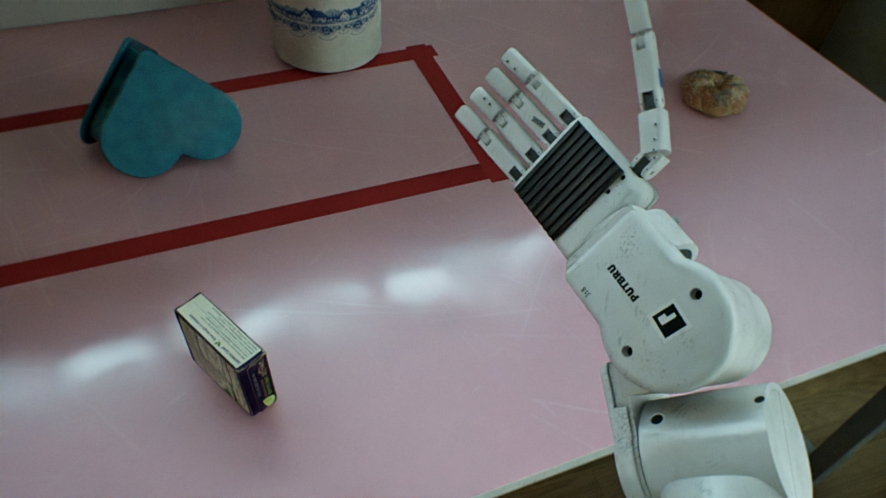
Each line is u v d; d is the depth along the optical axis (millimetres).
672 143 829
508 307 645
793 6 1584
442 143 806
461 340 616
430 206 732
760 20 1048
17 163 744
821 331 645
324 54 858
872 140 854
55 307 618
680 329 383
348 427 553
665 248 396
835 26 1808
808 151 832
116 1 946
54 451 527
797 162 816
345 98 857
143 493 508
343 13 823
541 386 588
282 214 712
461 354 606
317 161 772
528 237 709
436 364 598
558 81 907
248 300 634
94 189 723
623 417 419
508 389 584
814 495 1348
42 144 767
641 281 402
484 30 986
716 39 1002
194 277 649
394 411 564
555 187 497
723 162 809
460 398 576
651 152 460
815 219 750
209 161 763
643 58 466
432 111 848
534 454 545
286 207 720
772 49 991
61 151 761
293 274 658
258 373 519
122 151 706
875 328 651
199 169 753
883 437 1444
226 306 628
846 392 1514
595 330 632
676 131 846
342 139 801
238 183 741
